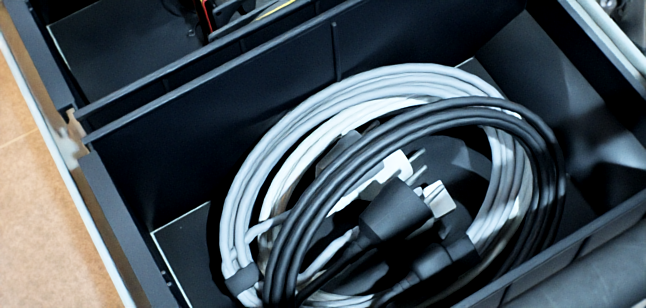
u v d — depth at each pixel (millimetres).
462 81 648
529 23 705
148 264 499
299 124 631
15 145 1408
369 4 580
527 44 703
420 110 579
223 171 658
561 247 490
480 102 588
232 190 611
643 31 1325
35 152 1400
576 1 753
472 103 587
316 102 631
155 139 573
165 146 587
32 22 577
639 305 1242
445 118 577
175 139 586
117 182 591
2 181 1381
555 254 489
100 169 527
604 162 662
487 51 719
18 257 1323
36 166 1389
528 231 622
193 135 594
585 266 299
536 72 697
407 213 578
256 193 624
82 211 676
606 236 544
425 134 576
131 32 757
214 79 553
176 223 677
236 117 605
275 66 580
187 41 750
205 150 619
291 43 568
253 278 599
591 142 668
